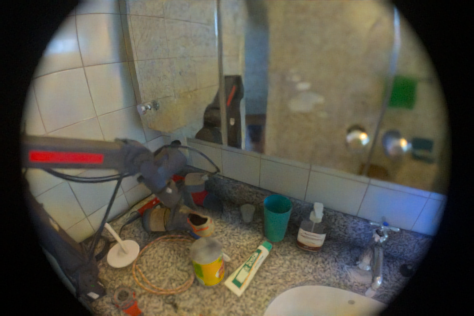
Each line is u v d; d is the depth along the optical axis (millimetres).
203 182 456
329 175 505
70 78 465
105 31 513
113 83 580
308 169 532
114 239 572
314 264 487
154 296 421
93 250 364
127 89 627
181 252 537
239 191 677
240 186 664
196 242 454
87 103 523
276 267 488
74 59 461
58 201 494
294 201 576
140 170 386
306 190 563
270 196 560
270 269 484
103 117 576
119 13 532
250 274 459
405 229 444
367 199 475
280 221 507
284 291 452
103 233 592
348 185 488
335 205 531
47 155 268
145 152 390
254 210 679
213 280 439
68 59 446
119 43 562
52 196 477
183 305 405
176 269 488
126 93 627
